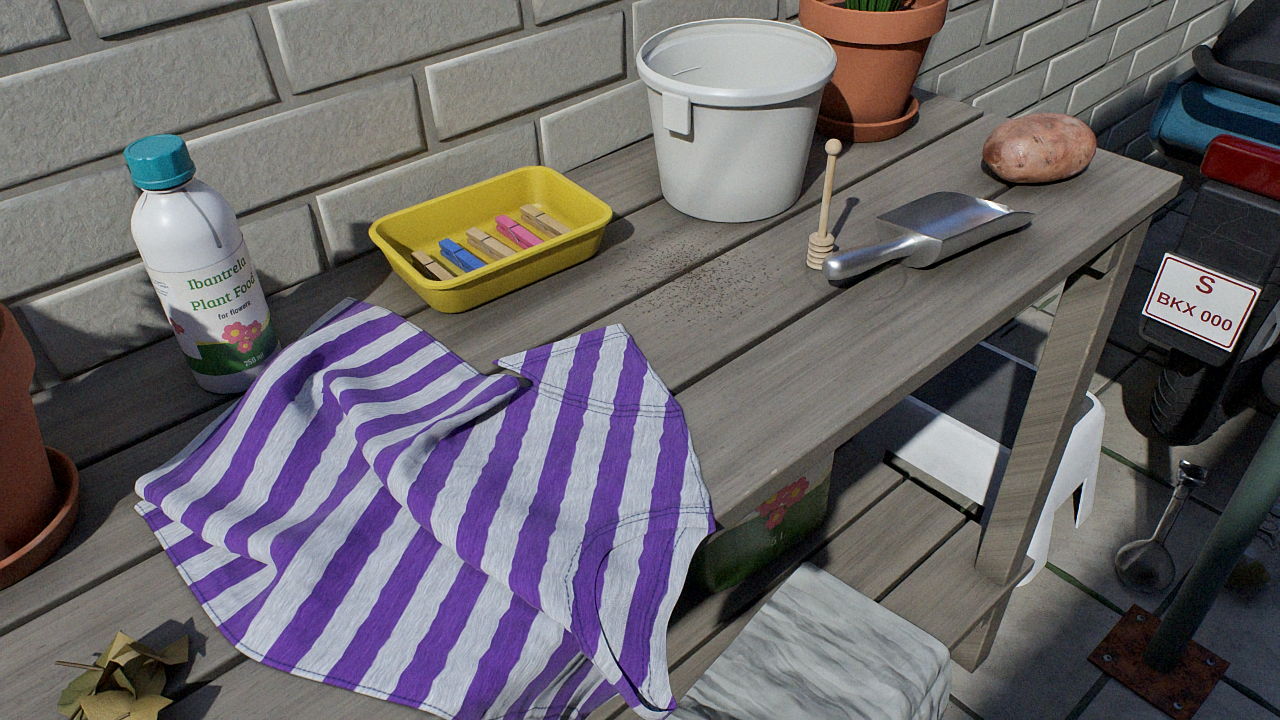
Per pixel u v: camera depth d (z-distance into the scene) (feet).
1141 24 5.475
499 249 2.482
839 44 2.832
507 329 2.290
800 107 2.445
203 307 1.964
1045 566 4.743
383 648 1.577
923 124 3.128
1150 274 6.764
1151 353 6.057
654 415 2.012
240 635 1.599
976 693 4.205
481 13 2.495
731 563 3.768
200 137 2.161
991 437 4.457
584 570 1.654
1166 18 5.686
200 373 2.088
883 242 2.368
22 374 1.598
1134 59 5.659
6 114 1.877
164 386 2.155
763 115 2.405
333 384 2.049
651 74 2.449
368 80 2.376
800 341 2.218
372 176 2.514
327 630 1.608
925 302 2.328
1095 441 4.619
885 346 2.194
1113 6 5.096
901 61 2.848
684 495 1.831
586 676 1.744
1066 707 4.139
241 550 1.703
